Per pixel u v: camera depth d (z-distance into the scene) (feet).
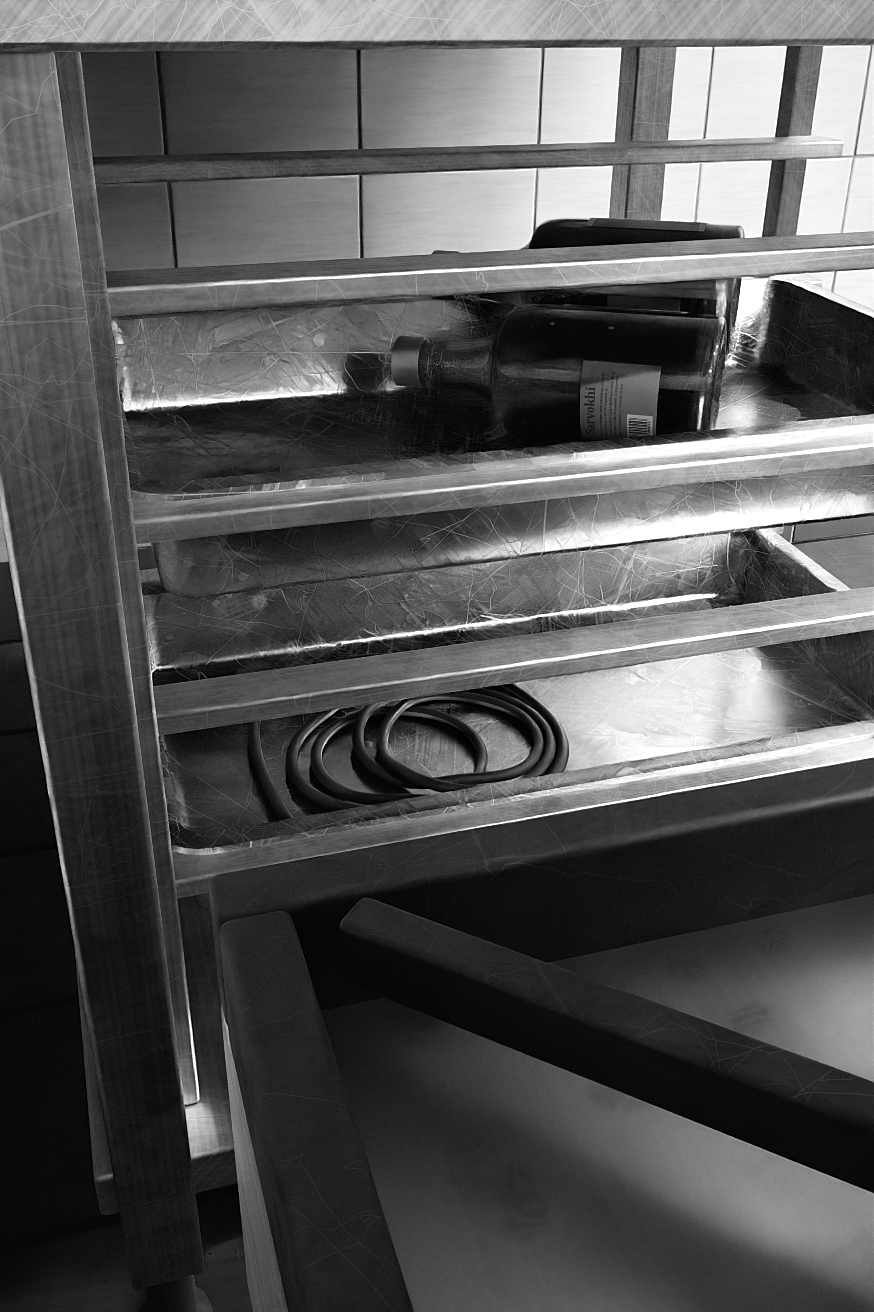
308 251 4.520
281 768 2.762
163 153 4.225
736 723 2.946
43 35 1.275
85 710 1.703
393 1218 1.104
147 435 2.685
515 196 4.647
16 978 3.305
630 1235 1.092
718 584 3.509
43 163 1.374
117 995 1.951
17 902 3.566
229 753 2.811
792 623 2.264
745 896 1.429
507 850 1.314
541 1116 1.203
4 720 4.389
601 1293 1.045
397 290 1.758
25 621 1.618
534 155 2.813
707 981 1.363
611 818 1.364
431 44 1.389
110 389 1.641
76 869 1.819
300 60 4.215
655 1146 1.174
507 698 2.985
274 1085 1.039
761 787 1.418
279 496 1.889
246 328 2.797
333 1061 1.067
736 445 2.110
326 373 2.890
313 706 2.041
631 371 2.470
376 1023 1.304
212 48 1.329
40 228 1.404
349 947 1.220
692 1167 1.154
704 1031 1.097
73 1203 2.714
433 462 1.985
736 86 4.697
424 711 2.932
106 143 4.159
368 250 4.580
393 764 2.700
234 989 1.144
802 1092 1.041
